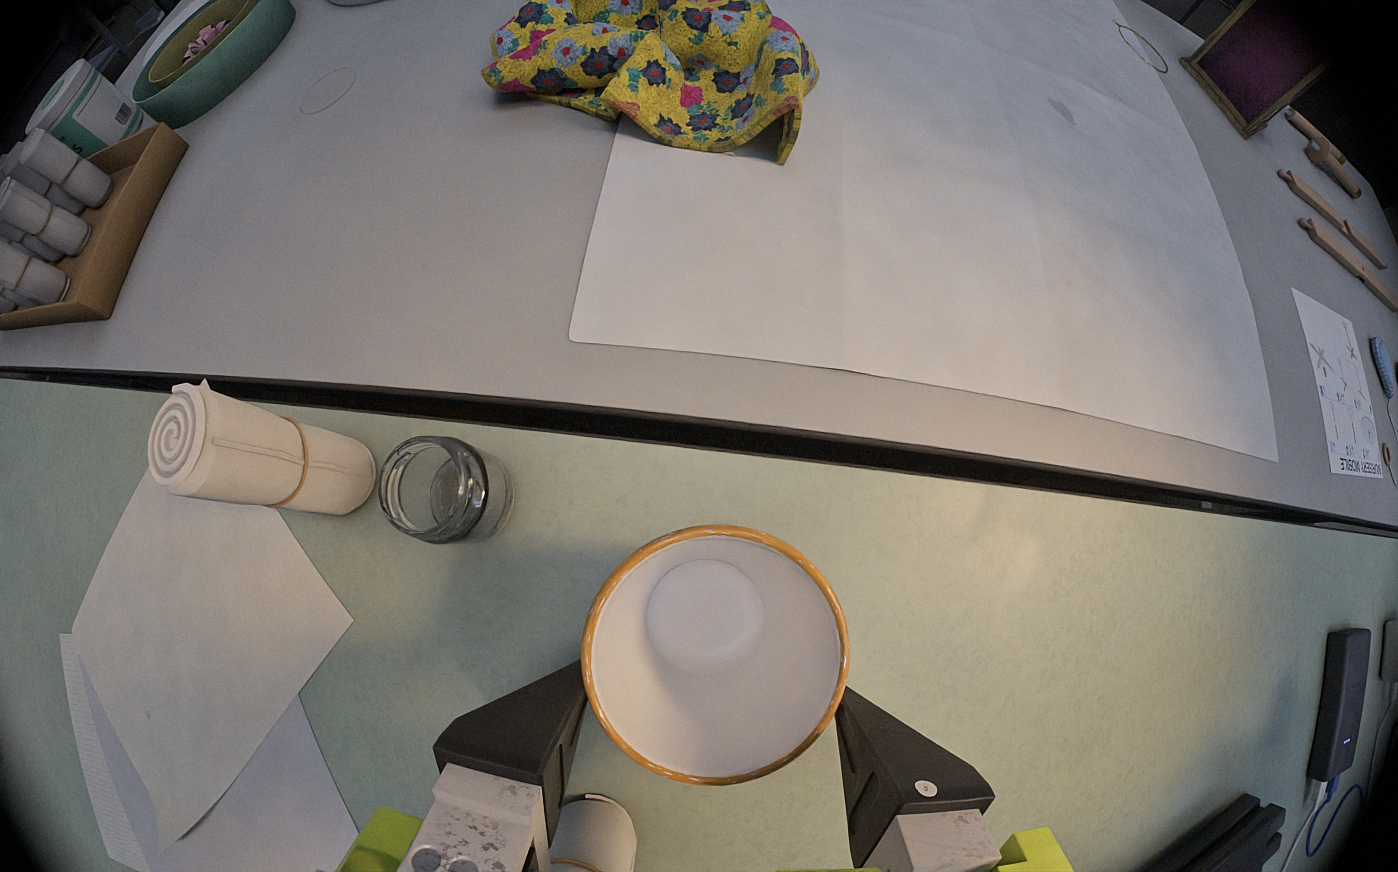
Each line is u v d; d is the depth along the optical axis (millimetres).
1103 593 213
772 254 243
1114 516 220
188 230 258
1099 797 192
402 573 216
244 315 242
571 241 245
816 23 280
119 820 178
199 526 219
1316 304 252
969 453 228
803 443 245
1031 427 228
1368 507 216
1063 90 277
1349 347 245
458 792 80
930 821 82
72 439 230
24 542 214
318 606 212
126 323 246
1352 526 924
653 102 240
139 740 191
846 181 249
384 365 234
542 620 213
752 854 194
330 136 267
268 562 216
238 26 245
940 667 209
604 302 238
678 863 193
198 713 198
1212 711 196
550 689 121
